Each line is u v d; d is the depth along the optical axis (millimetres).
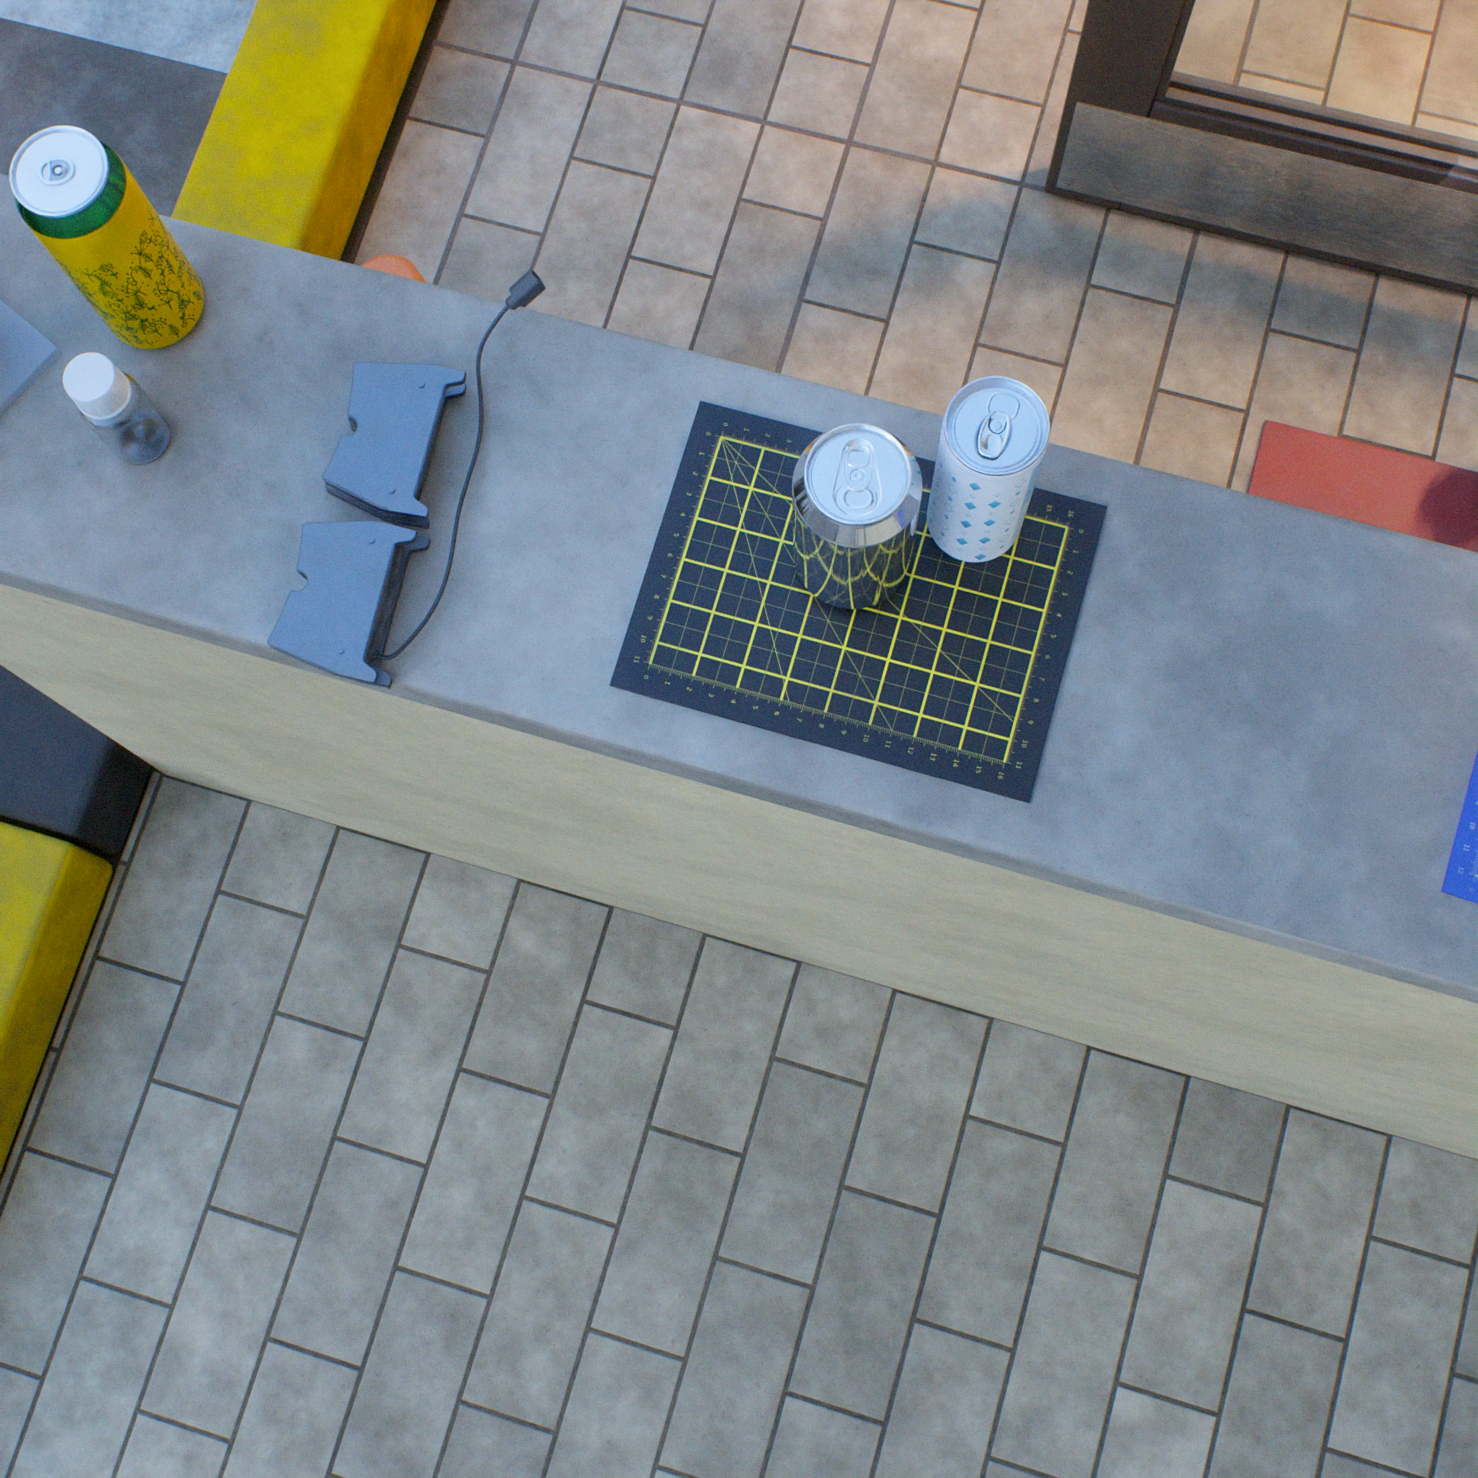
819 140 2131
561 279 2106
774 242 2104
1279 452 2008
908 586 1056
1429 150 1845
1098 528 1058
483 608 1068
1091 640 1046
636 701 1051
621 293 2098
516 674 1058
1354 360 2036
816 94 2145
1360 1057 1443
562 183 2135
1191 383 2039
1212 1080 1846
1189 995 1402
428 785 1519
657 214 2119
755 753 1040
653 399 1094
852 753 1036
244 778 1822
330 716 1345
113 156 986
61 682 1573
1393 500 1988
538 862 1774
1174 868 1013
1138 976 1388
